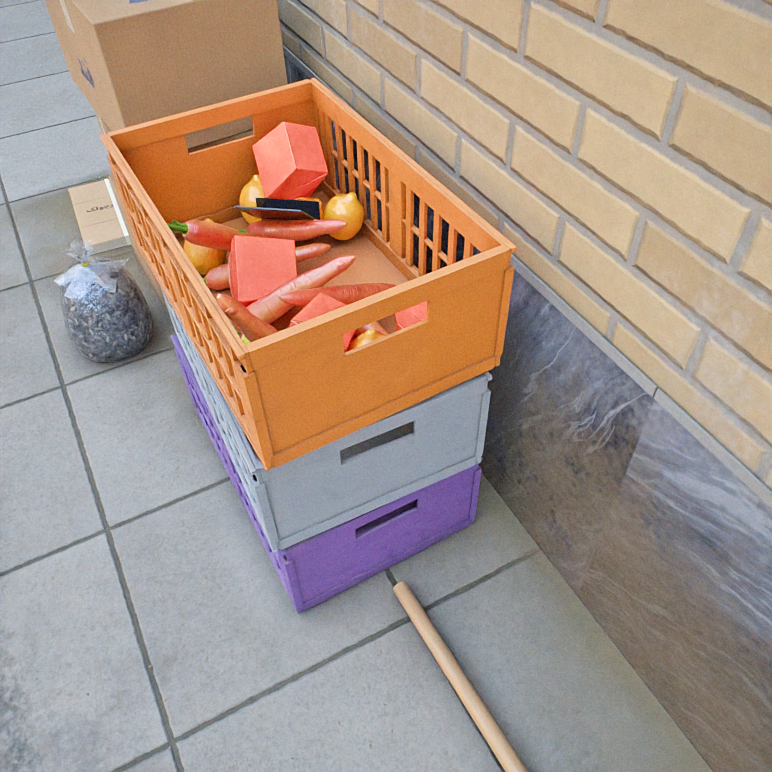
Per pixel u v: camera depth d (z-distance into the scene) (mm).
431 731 1018
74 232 1875
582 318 857
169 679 1076
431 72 965
